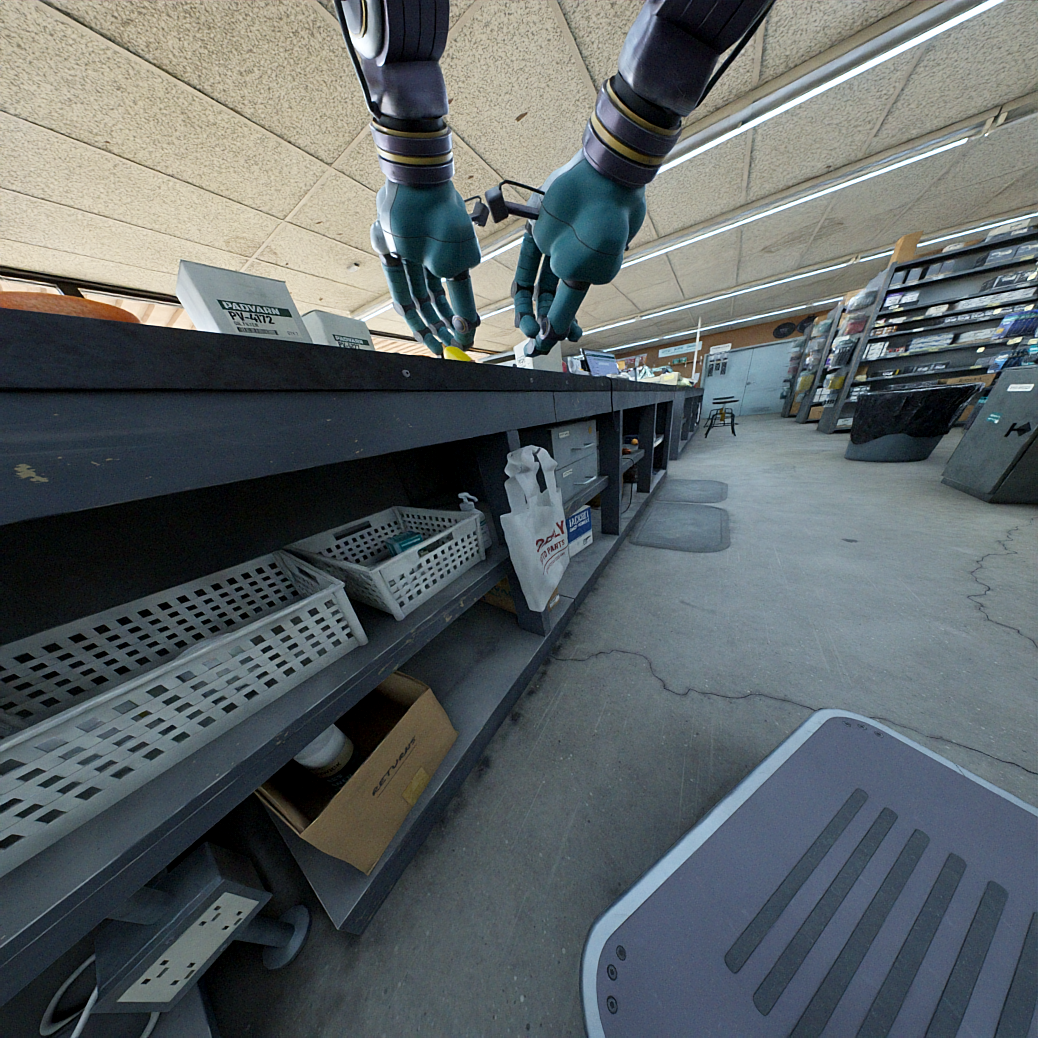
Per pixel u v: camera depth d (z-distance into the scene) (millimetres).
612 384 944
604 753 619
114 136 1287
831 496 1814
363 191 1739
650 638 903
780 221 2600
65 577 574
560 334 441
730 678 747
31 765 231
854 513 1555
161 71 1088
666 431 2510
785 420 5787
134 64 1062
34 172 1401
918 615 868
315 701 358
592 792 559
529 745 651
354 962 409
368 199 1802
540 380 606
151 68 1076
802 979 246
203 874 334
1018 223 2560
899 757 380
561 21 1084
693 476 2627
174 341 201
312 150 1456
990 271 2862
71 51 1010
